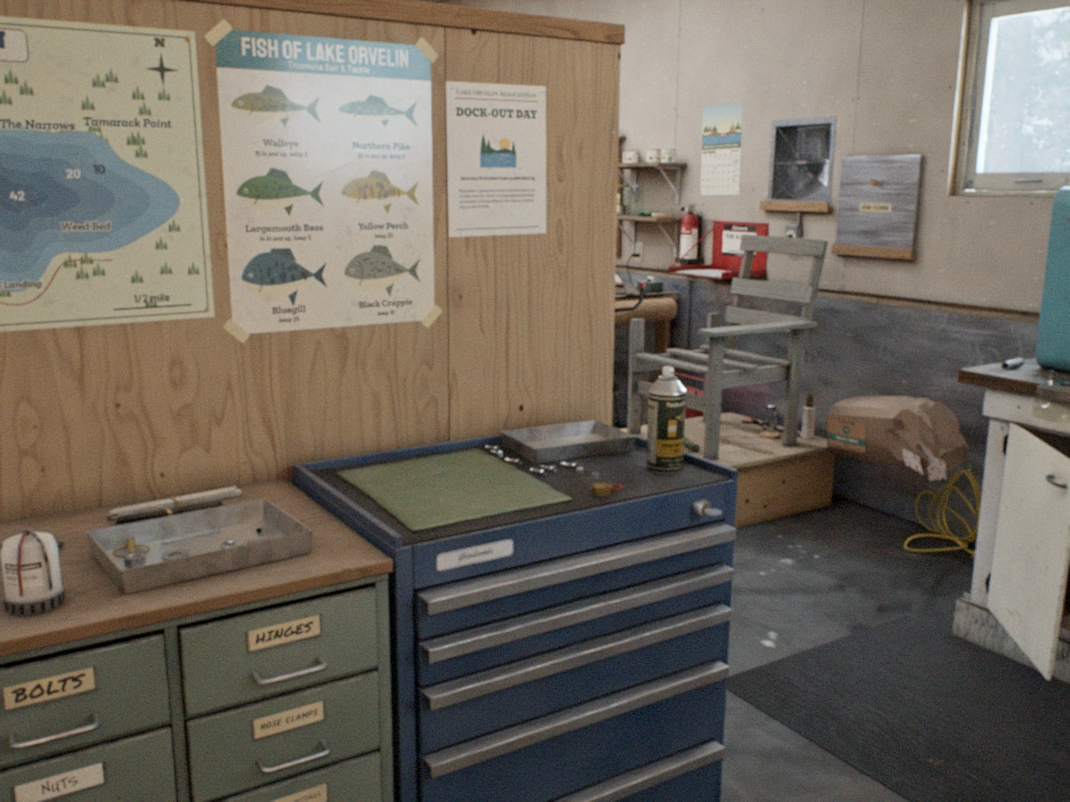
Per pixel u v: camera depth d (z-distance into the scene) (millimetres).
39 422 1530
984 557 3132
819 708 2764
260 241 1659
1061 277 2991
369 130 1725
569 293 2017
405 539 1421
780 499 4352
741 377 4207
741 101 4951
